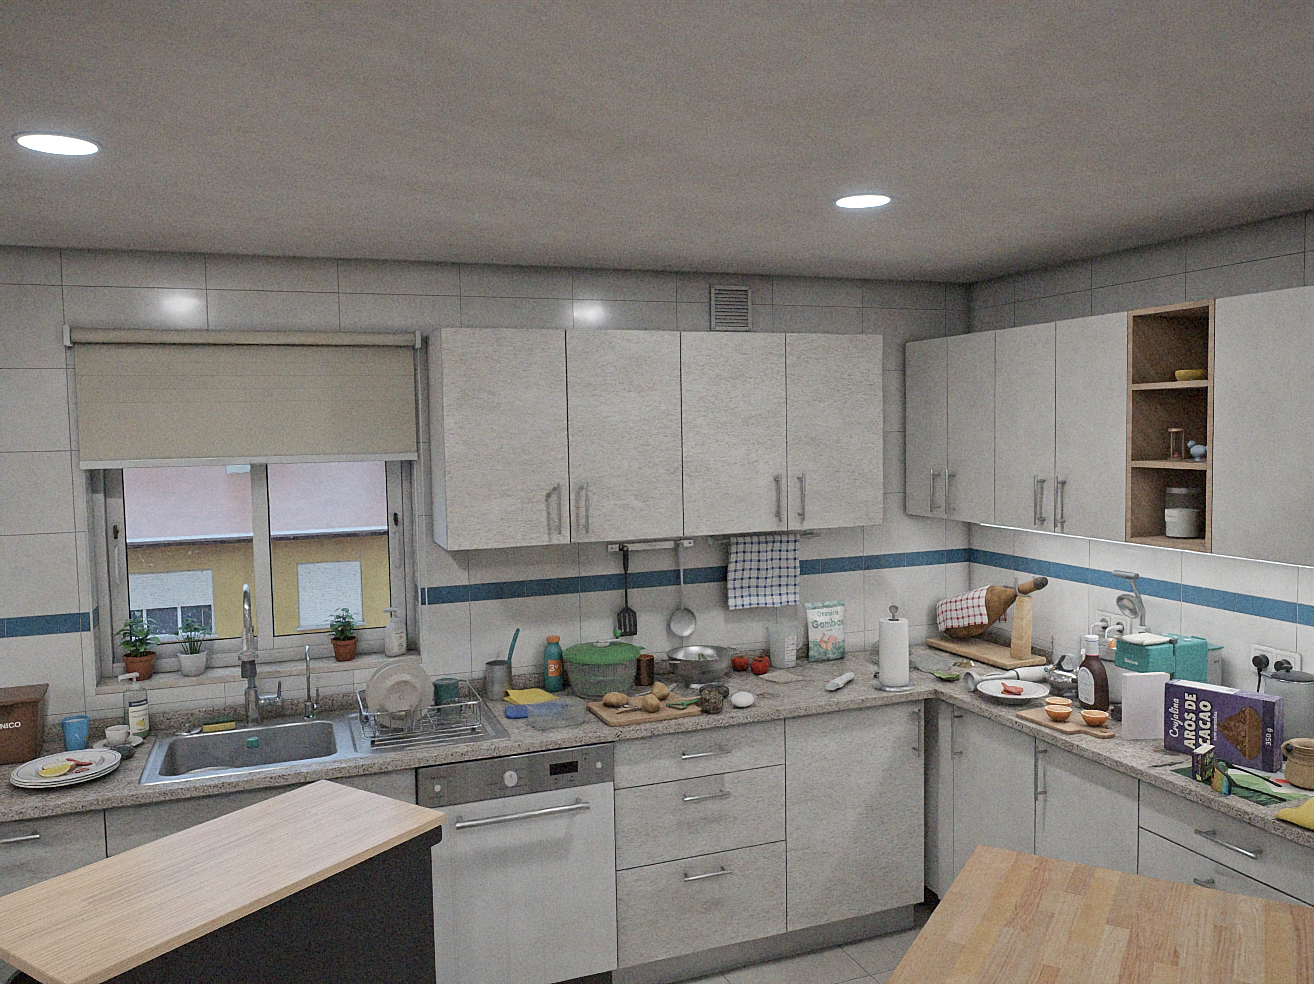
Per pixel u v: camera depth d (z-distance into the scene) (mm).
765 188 2431
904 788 3514
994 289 4049
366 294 3343
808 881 3395
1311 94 1781
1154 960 1664
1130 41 1516
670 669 3784
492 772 2969
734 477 3495
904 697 3447
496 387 3183
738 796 3284
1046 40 1507
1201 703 2725
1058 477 3299
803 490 3546
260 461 3202
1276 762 2607
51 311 3022
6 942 1828
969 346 3697
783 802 3345
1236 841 2438
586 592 3670
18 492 3016
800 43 1503
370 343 3307
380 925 2275
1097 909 1842
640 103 1771
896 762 3497
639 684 3597
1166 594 3314
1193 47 1545
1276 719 2596
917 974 1637
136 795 2612
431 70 1588
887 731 3477
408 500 3551
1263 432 2602
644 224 2841
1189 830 2566
